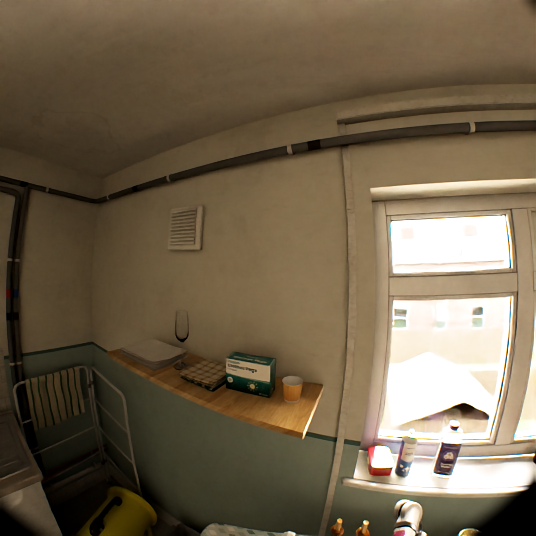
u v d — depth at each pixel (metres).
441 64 0.485
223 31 0.484
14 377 0.819
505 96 0.435
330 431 0.614
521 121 0.406
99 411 1.278
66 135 0.903
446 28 0.366
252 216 0.862
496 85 0.475
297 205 0.784
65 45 0.436
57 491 0.791
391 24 0.407
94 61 0.523
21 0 0.261
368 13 0.392
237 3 0.401
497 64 0.404
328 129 0.760
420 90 0.611
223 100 0.781
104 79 0.607
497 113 0.479
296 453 0.648
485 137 0.501
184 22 0.446
